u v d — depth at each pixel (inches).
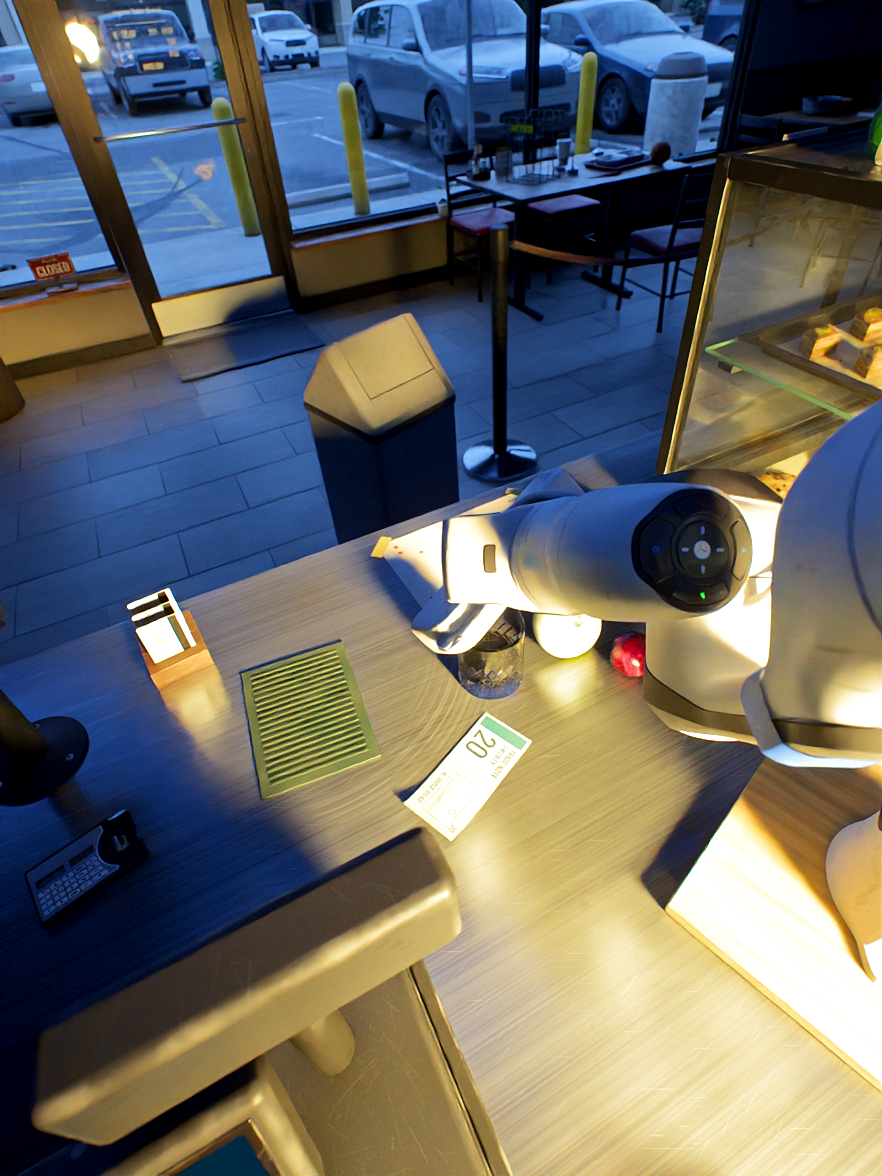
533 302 166.81
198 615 35.91
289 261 163.49
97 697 31.97
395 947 10.44
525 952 22.26
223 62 136.22
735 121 199.54
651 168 145.33
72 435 128.07
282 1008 9.75
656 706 16.89
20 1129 19.54
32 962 23.03
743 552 13.54
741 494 15.72
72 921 24.00
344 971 10.03
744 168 26.24
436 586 36.38
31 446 125.75
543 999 21.19
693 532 13.30
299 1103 13.64
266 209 156.36
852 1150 18.03
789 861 23.27
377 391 72.02
